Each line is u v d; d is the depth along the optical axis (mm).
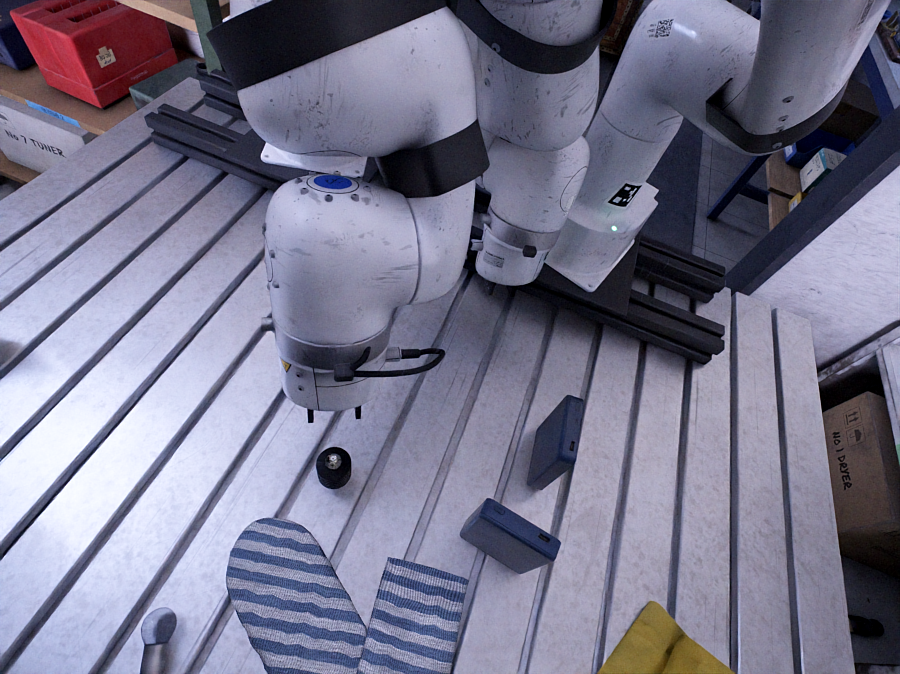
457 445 478
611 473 489
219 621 373
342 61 210
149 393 451
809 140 2163
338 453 406
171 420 441
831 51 256
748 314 656
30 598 351
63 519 382
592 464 490
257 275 548
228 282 536
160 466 428
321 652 358
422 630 377
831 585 464
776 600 446
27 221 534
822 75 276
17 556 364
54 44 1046
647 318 564
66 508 387
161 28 1203
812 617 443
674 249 643
